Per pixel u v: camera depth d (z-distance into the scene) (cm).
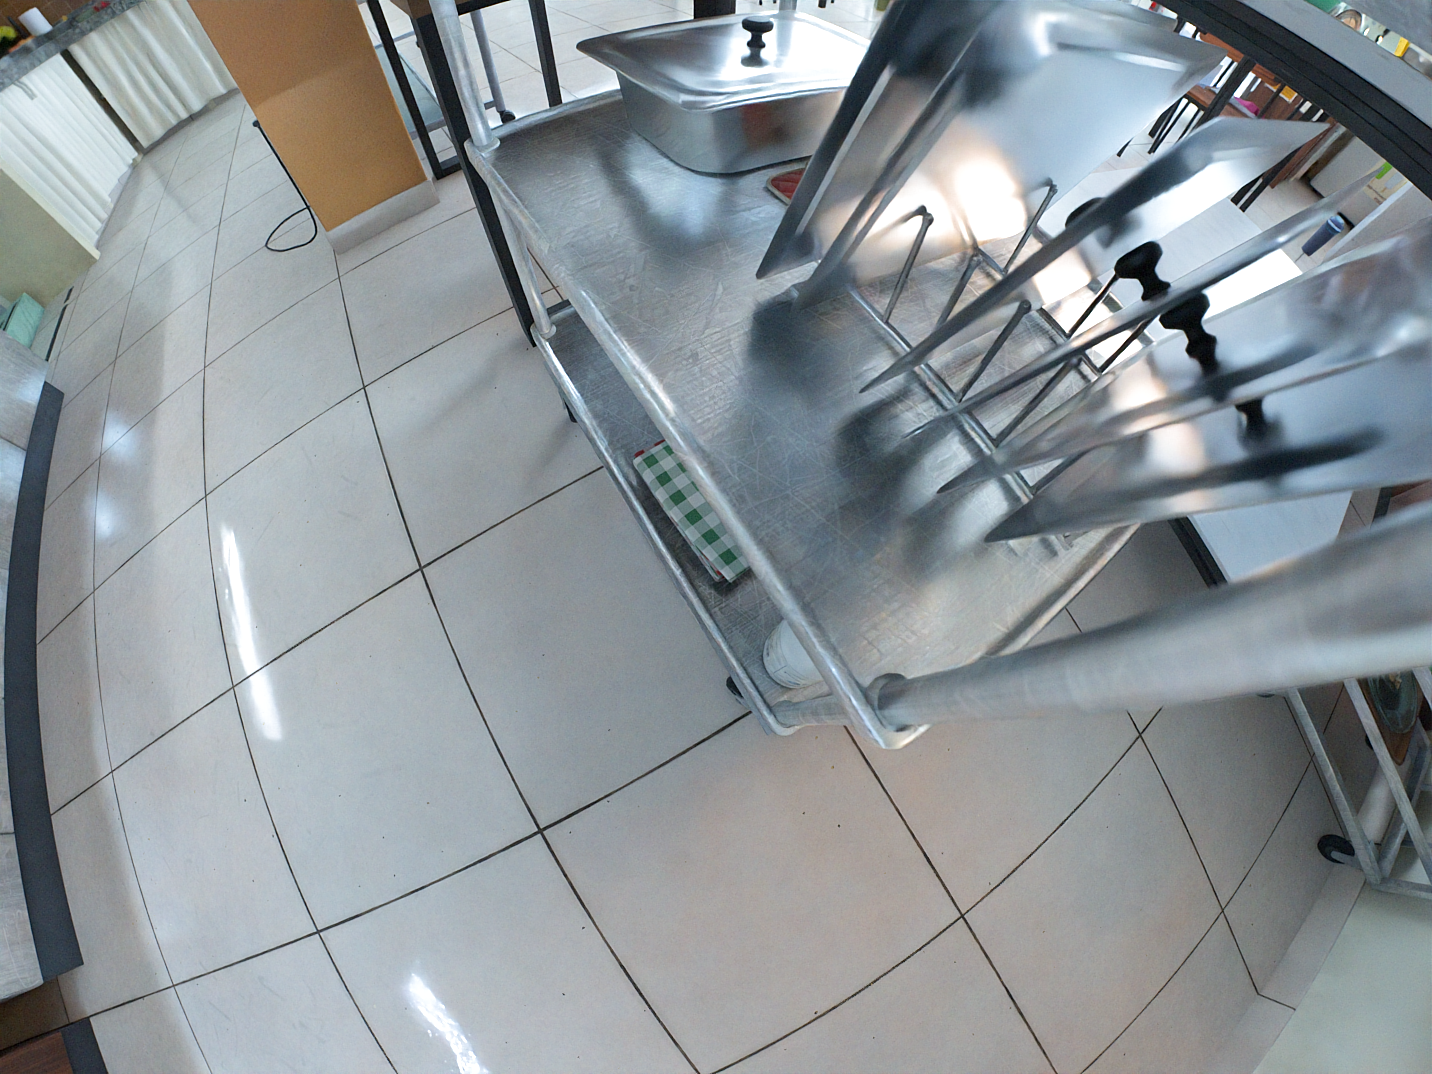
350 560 88.8
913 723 23.7
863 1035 60.0
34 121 103.9
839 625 29.2
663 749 77.8
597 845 72.5
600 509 91.8
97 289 136.8
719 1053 59.8
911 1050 58.2
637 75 35.7
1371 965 37.1
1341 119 21.3
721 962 65.7
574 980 64.5
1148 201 12.7
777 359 35.8
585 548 89.3
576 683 81.4
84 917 58.0
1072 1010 57.6
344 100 86.2
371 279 116.8
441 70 47.3
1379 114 18.1
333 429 99.5
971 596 29.6
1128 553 88.0
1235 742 72.4
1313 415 12.7
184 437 101.4
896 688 24.8
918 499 31.9
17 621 76.2
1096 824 70.0
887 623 29.2
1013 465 23.5
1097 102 18.1
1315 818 63.3
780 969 65.0
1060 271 20.2
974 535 31.0
